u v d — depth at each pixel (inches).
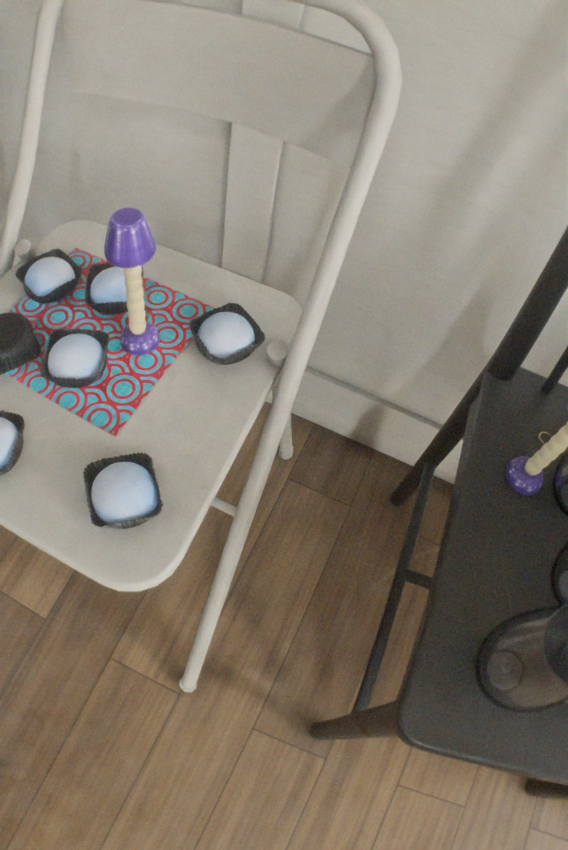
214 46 18.72
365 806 28.99
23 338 20.39
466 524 20.29
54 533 18.04
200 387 21.96
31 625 32.20
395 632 35.30
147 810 27.34
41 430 20.01
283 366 22.56
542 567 19.69
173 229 33.61
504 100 19.77
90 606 33.55
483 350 31.13
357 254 29.63
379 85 16.57
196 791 28.41
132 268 18.83
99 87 21.46
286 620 34.91
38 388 20.86
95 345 20.96
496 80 19.24
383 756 30.82
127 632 33.06
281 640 34.17
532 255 25.02
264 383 22.45
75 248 25.16
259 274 33.22
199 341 22.04
